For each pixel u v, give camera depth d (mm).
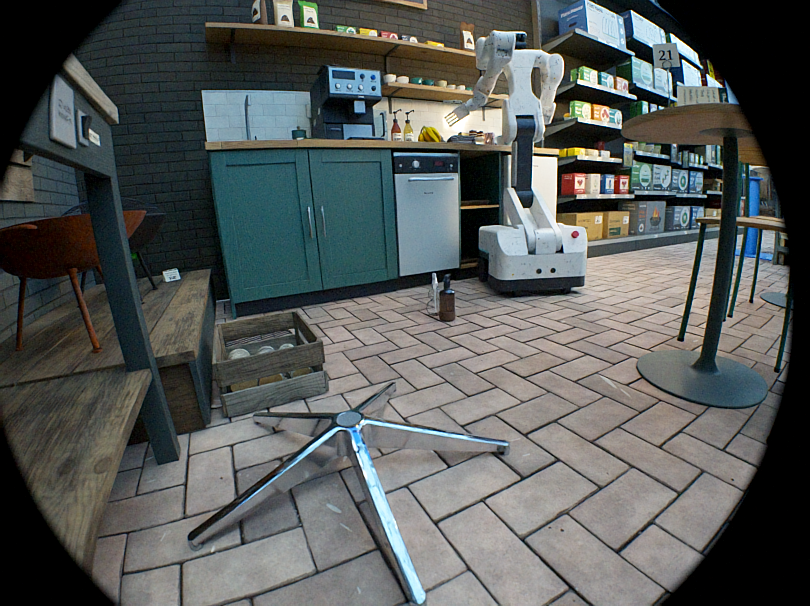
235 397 936
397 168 2086
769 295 1630
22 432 458
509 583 465
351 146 1920
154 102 1945
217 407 1007
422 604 426
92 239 810
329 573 502
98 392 601
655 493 582
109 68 1781
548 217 1976
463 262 2545
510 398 961
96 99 489
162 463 754
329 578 493
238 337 1282
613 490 608
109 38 1725
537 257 1898
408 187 2147
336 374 1174
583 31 2652
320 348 1012
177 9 1854
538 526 557
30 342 946
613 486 617
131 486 684
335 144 1881
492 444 729
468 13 2672
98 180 595
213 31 1856
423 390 1037
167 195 2099
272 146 1749
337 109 2087
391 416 917
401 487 678
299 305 2071
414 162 2101
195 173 2141
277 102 2242
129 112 1898
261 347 1327
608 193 3235
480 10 2710
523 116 2045
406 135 2529
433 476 696
